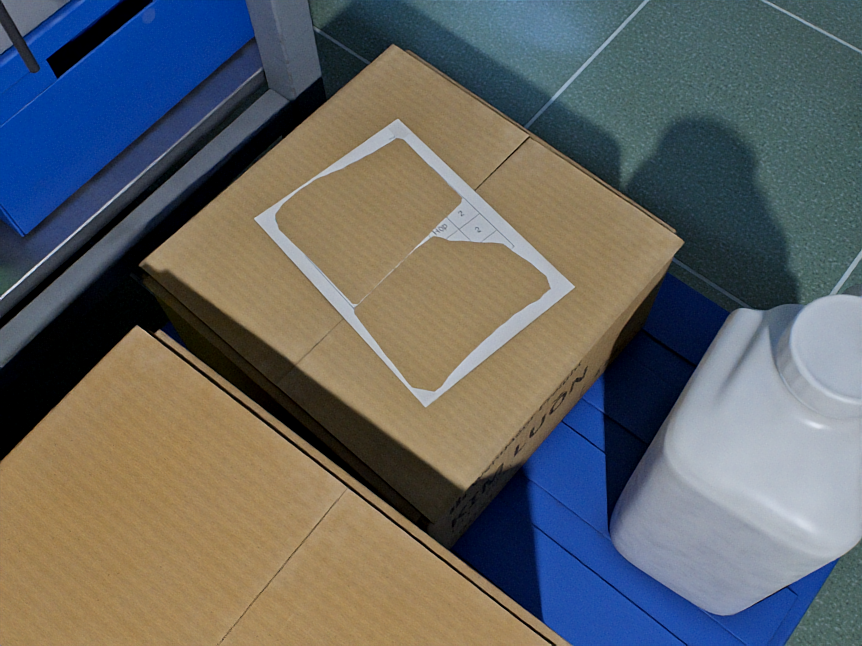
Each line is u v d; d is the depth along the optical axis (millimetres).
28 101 718
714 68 1151
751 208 1061
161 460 538
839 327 521
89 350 1003
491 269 702
